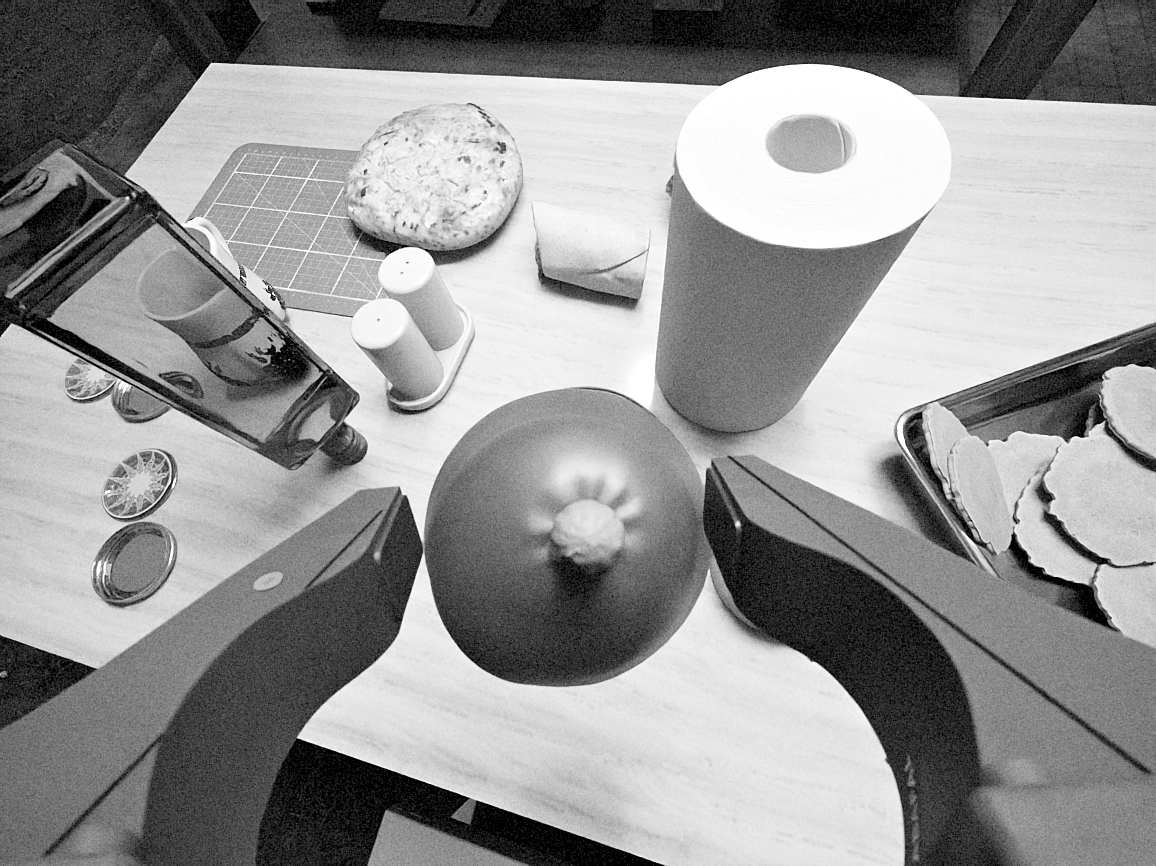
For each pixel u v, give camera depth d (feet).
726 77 3.055
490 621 0.263
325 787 3.323
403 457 1.387
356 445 1.348
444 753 1.096
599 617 0.243
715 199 0.763
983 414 1.229
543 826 3.108
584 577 0.220
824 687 1.065
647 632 0.259
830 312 0.853
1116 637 0.180
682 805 1.013
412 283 1.238
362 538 0.277
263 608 0.233
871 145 0.762
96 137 6.467
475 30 3.537
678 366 1.172
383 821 1.888
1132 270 1.362
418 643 1.191
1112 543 1.043
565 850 3.048
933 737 0.188
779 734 1.041
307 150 1.936
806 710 1.053
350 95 2.055
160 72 6.896
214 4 6.483
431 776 1.082
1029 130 1.590
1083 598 1.073
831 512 0.260
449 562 0.273
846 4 3.072
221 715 0.211
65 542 1.400
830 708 1.049
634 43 3.282
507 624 0.258
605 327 1.479
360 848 3.169
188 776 0.187
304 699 0.259
